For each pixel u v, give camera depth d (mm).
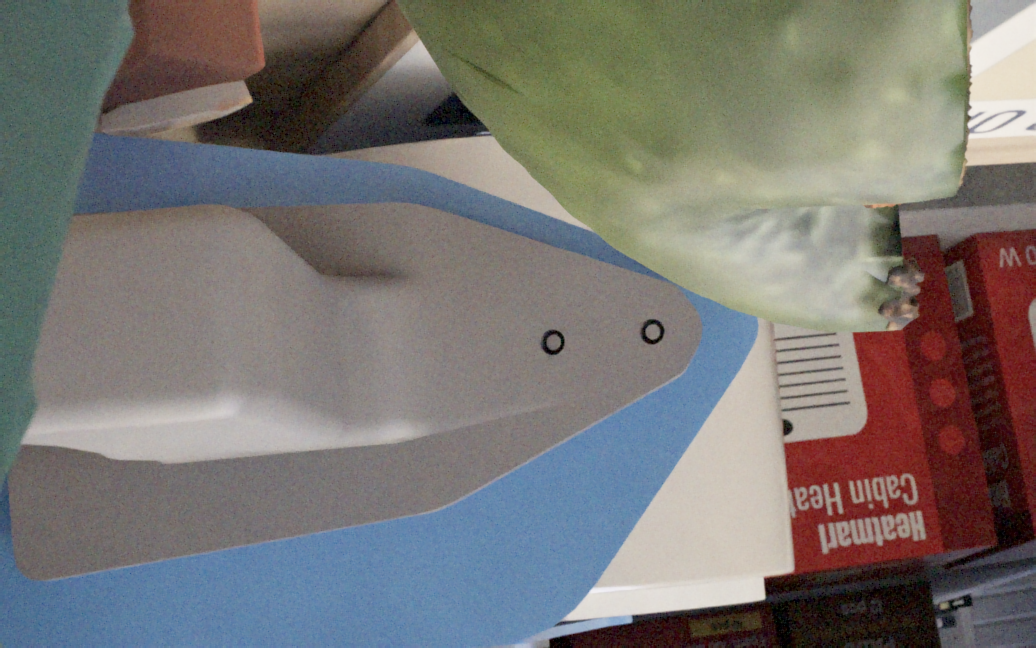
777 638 2698
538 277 388
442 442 390
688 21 111
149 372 301
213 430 324
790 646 2675
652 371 382
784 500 458
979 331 2447
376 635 397
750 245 126
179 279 302
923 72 111
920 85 111
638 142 116
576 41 114
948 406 2379
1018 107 523
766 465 450
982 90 506
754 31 110
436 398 390
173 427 312
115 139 414
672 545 430
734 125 113
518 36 116
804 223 126
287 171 406
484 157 427
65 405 301
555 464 391
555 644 2614
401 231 394
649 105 114
